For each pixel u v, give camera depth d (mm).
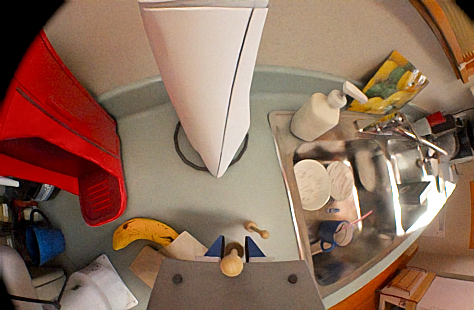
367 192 558
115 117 251
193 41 63
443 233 1200
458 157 653
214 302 76
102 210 225
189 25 52
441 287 792
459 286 586
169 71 87
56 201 194
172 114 299
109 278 204
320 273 424
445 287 745
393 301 1141
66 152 127
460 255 912
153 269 256
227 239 307
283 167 346
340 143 427
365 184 561
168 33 54
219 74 95
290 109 372
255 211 326
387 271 1533
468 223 847
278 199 341
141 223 236
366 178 551
